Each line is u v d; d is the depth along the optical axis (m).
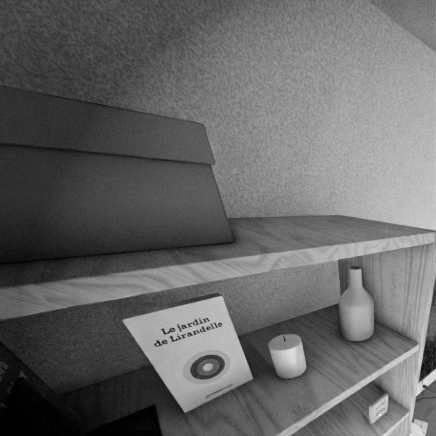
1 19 0.296
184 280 0.221
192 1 0.392
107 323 0.474
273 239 0.337
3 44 0.302
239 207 0.554
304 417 0.427
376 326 0.727
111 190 0.216
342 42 0.569
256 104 0.502
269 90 0.508
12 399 0.279
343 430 0.740
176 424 0.402
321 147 0.631
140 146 0.216
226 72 0.452
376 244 0.382
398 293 0.639
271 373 0.522
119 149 0.208
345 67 0.596
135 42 0.370
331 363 0.562
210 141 0.475
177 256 0.237
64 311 0.427
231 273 0.247
